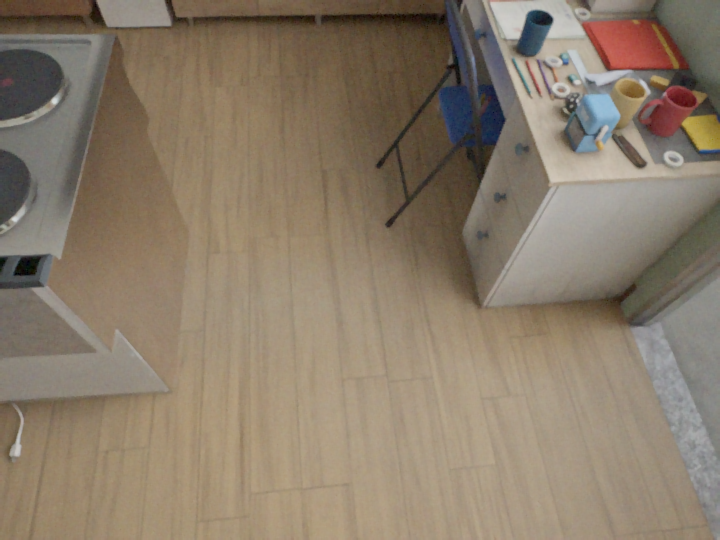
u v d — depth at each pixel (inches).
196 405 64.79
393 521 59.48
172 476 60.50
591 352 71.61
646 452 65.15
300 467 61.85
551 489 62.26
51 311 36.48
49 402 63.91
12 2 91.94
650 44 60.27
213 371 67.11
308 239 78.24
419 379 68.20
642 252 64.52
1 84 43.50
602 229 58.53
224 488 60.18
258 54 98.74
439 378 68.44
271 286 73.84
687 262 61.81
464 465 63.07
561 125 53.30
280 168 84.90
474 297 74.89
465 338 71.56
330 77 96.68
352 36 103.12
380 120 91.79
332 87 95.34
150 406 64.39
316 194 82.64
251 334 69.99
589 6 63.74
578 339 72.49
